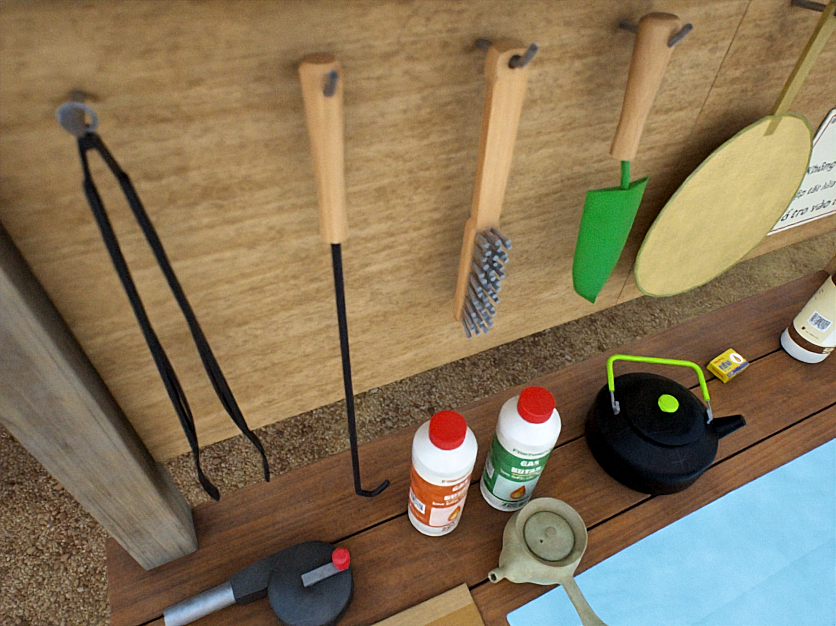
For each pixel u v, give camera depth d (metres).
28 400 0.407
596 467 0.792
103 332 0.442
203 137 0.368
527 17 0.411
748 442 0.835
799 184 0.684
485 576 0.681
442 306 0.616
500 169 0.443
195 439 0.517
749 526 0.742
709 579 0.692
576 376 0.902
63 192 0.353
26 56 0.297
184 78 0.338
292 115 0.385
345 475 0.761
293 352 0.561
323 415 1.791
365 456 0.782
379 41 0.375
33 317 0.363
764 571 0.703
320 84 0.325
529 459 0.628
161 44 0.320
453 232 0.540
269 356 0.549
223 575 0.662
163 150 0.363
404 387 1.886
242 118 0.371
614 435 0.753
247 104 0.366
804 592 0.688
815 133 0.706
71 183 0.352
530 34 0.423
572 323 2.137
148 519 0.585
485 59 0.421
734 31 0.516
